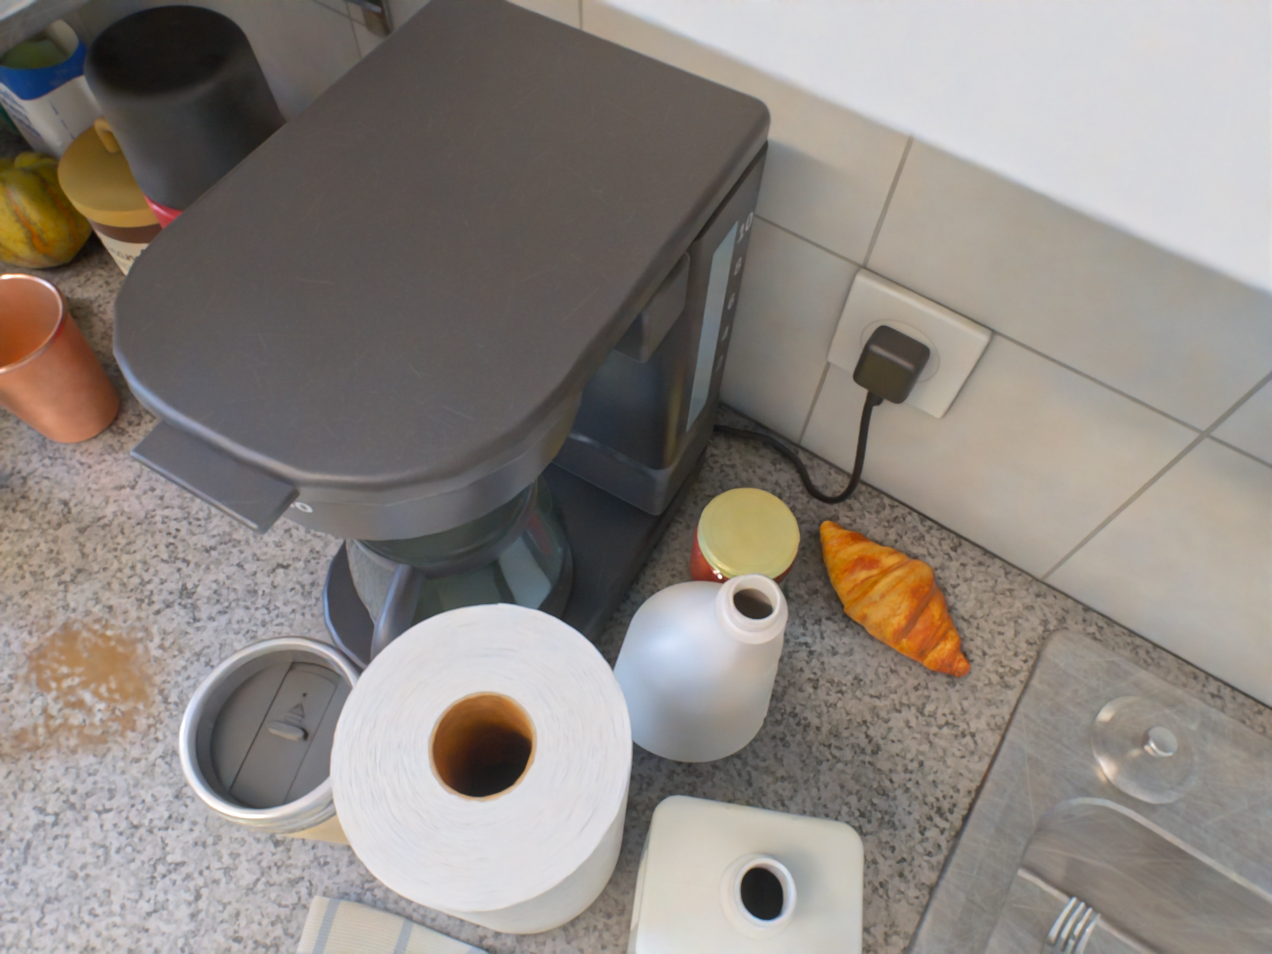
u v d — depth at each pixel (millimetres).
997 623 619
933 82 89
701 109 391
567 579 581
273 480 301
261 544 634
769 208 522
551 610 570
